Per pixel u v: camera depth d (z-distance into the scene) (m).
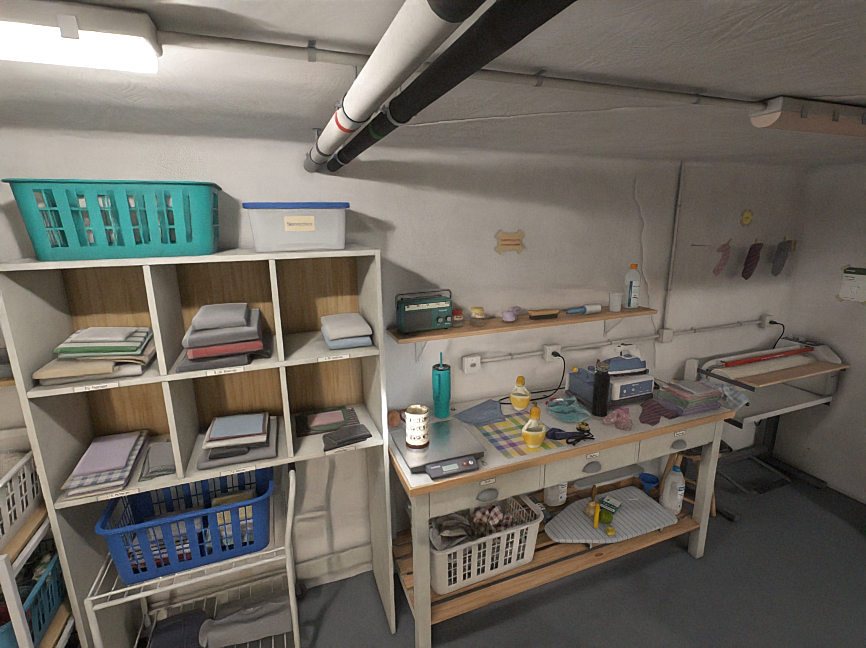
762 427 3.317
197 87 1.005
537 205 2.211
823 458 2.969
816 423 2.989
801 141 1.872
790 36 0.755
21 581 1.479
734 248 2.798
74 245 1.264
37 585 1.373
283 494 1.981
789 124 1.182
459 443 1.787
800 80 1.011
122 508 1.802
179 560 1.542
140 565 1.498
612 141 1.814
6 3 0.575
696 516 2.320
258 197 1.742
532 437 1.791
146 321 1.680
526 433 1.796
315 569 2.159
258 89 1.028
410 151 1.913
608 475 2.560
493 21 0.476
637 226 2.472
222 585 2.012
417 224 2.005
